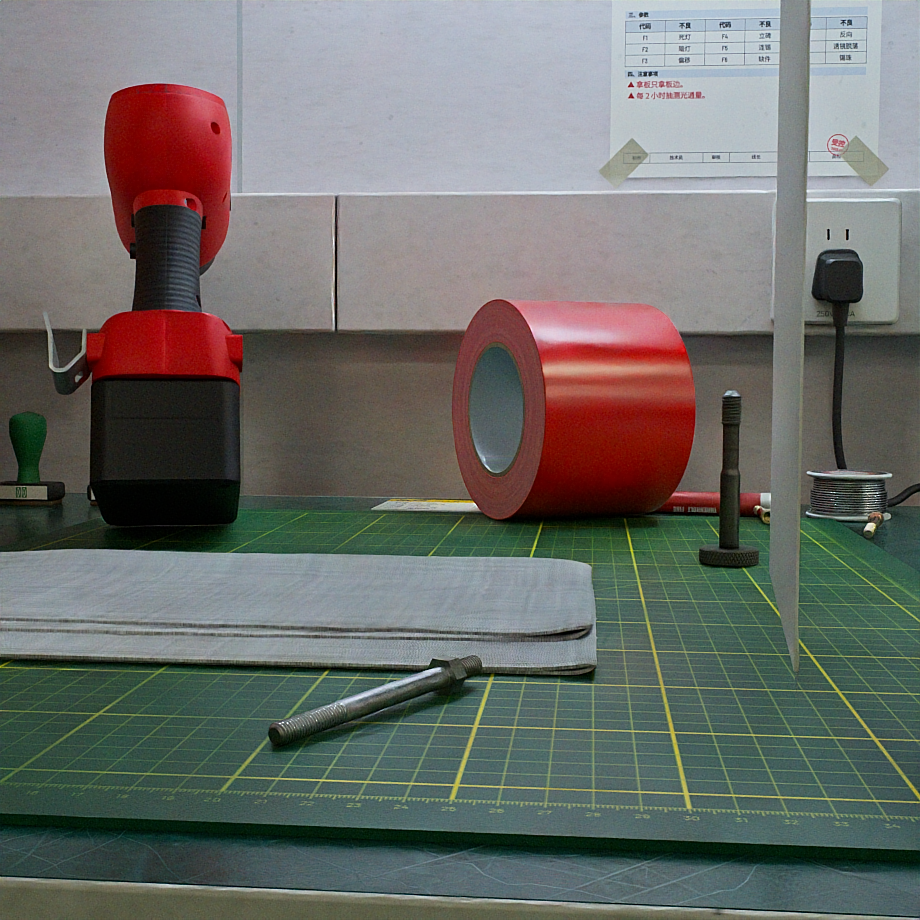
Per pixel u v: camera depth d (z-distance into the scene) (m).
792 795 0.292
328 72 1.000
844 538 0.746
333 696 0.378
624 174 0.982
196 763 0.313
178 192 0.731
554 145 0.987
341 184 1.004
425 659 0.415
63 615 0.473
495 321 0.820
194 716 0.355
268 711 0.361
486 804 0.285
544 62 0.984
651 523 0.813
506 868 0.255
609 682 0.397
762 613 0.512
